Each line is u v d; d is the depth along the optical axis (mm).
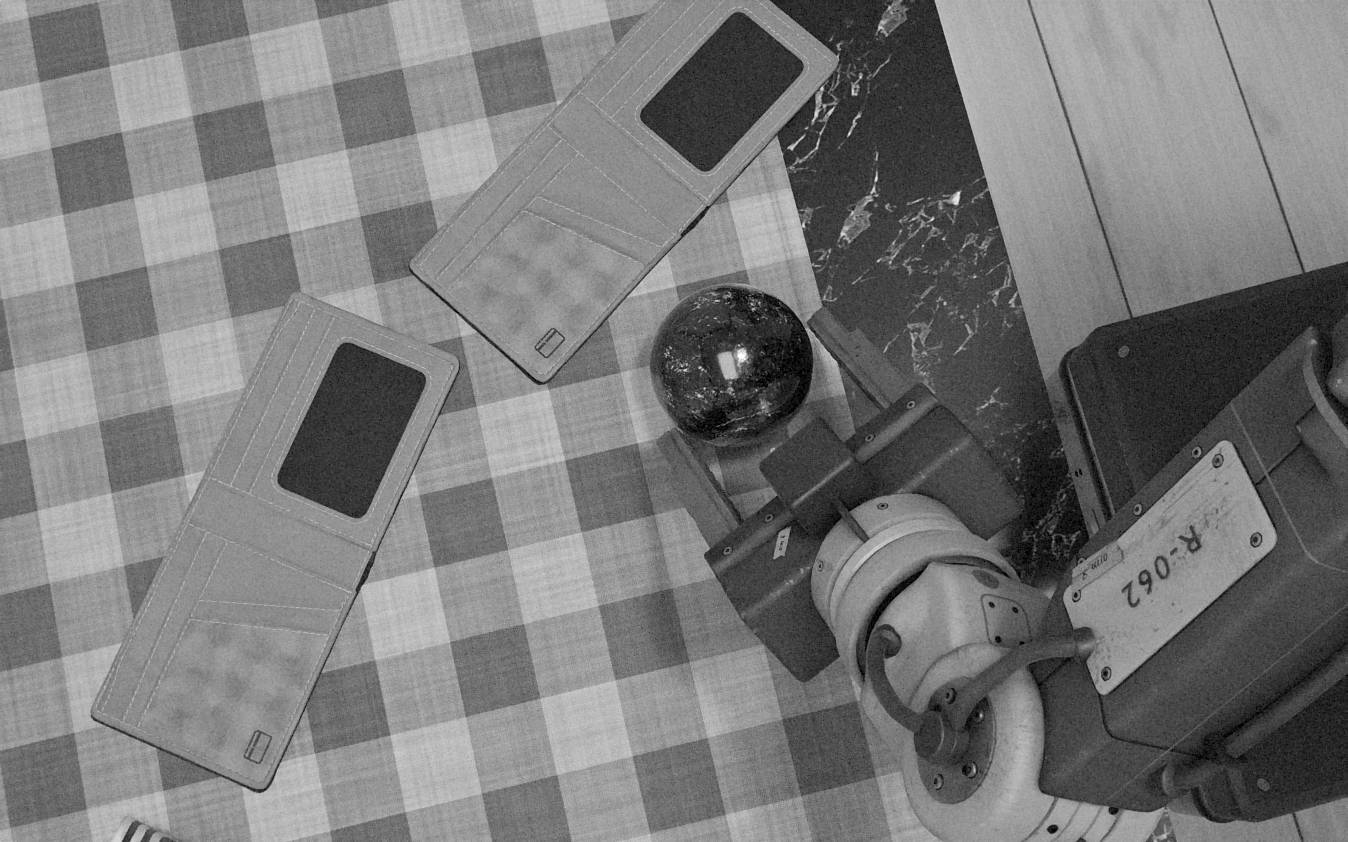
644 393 825
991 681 527
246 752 789
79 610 806
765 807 786
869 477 647
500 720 795
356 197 846
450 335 831
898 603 596
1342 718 1291
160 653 798
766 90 853
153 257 840
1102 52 1657
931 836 783
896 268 838
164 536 813
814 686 797
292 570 806
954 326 832
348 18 864
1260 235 1620
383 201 845
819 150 850
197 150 851
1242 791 1281
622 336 831
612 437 821
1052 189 1630
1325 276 1360
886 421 677
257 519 812
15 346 831
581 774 790
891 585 610
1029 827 528
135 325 833
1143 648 493
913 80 857
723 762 791
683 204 841
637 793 788
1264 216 1623
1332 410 446
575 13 864
